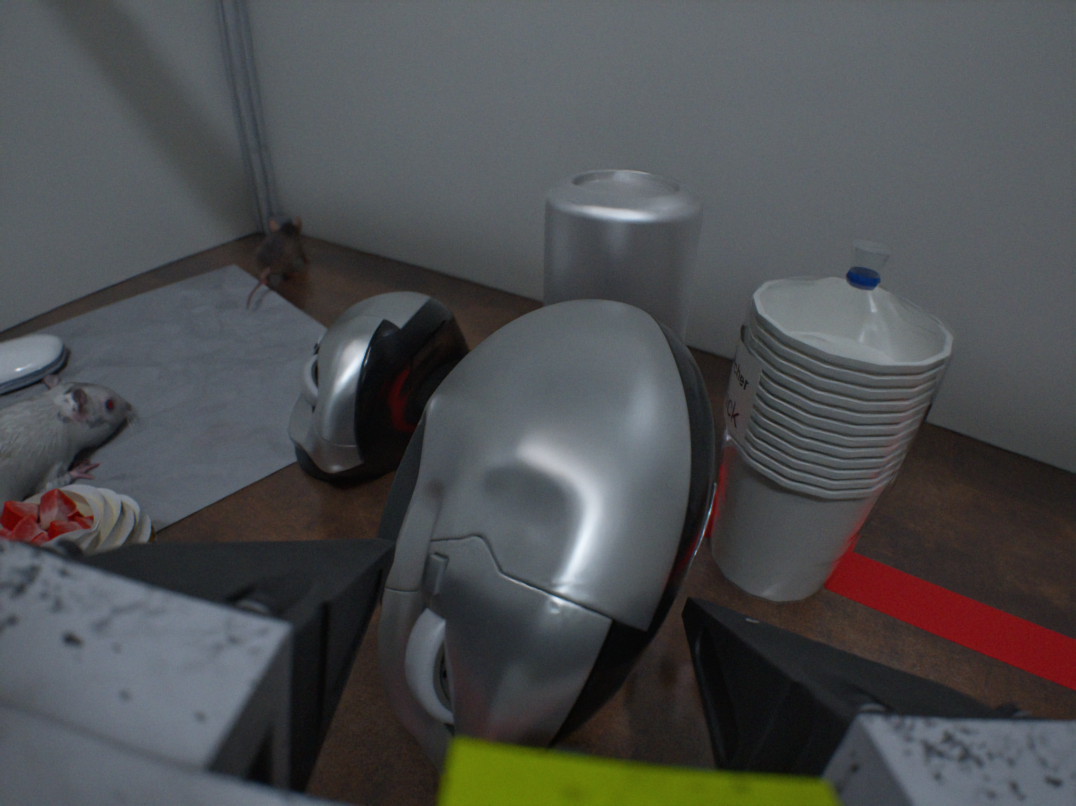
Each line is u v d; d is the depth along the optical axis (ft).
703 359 1.191
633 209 0.692
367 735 0.551
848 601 0.696
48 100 1.185
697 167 1.040
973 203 0.814
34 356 1.053
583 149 1.149
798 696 0.253
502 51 1.136
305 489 0.849
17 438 0.729
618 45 1.005
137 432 0.946
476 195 1.355
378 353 0.766
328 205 1.677
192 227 1.650
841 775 0.203
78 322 1.303
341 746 0.540
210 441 0.933
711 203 1.059
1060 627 0.641
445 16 1.163
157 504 0.805
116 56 1.283
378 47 1.298
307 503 0.825
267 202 1.791
